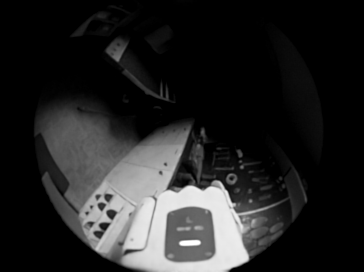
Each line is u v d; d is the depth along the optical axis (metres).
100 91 0.671
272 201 0.266
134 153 0.880
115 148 0.867
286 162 0.373
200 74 3.529
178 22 0.888
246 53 1.317
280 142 0.739
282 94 0.705
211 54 2.819
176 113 1.922
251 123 1.486
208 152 1.211
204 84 3.588
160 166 0.604
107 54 0.184
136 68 0.400
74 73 0.274
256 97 1.826
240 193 0.535
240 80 2.636
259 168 0.642
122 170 0.645
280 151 0.511
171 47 1.548
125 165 0.707
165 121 1.303
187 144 0.770
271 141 0.720
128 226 0.203
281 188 0.276
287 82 0.452
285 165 0.380
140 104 1.341
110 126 0.830
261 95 1.520
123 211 0.296
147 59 0.490
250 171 0.654
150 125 1.248
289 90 0.476
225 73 3.111
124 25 0.515
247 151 0.937
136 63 0.394
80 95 0.435
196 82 3.796
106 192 0.419
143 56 0.444
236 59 2.149
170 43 1.342
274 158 0.620
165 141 0.942
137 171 0.602
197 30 2.194
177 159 0.629
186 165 0.585
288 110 0.641
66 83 0.222
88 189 0.409
